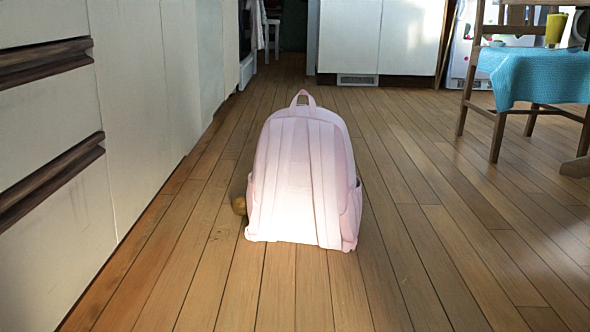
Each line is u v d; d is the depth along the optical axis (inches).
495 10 129.29
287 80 148.22
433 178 68.10
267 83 141.96
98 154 34.61
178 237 49.44
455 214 56.59
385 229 52.38
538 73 69.10
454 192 63.22
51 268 28.41
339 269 44.31
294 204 47.23
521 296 40.92
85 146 32.18
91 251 33.98
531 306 39.59
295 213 47.59
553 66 68.66
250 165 71.45
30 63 26.50
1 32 23.08
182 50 59.24
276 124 44.35
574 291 41.84
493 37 131.86
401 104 117.42
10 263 24.28
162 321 36.57
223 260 45.32
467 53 133.45
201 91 72.33
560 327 37.09
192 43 64.74
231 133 88.18
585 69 69.38
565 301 40.39
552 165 75.05
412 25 131.67
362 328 36.38
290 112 44.11
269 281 42.13
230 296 39.86
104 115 35.69
